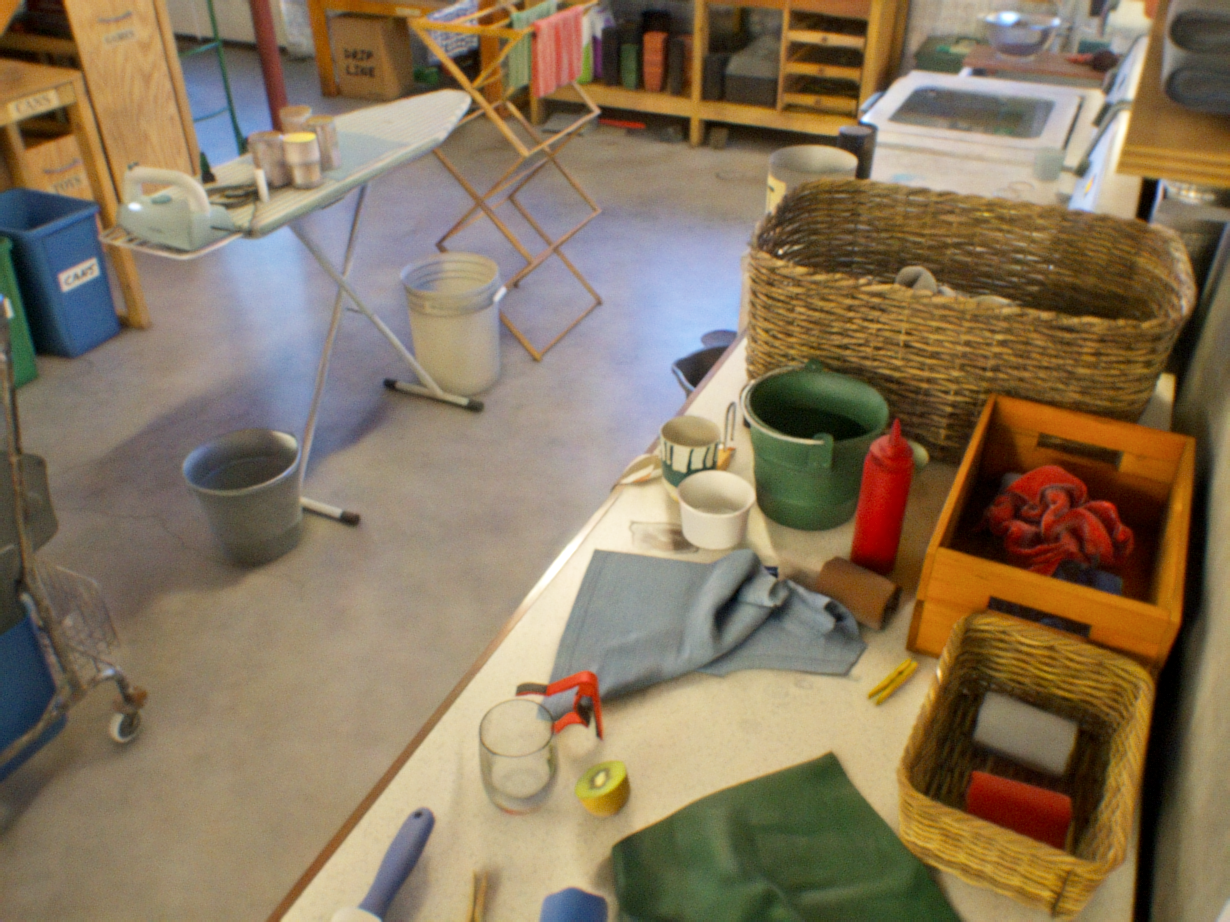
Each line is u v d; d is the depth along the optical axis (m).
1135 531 1.322
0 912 1.875
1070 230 1.581
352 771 2.126
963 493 1.249
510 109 3.611
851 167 1.943
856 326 1.403
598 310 3.837
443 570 2.640
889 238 1.702
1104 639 1.043
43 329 3.521
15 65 3.324
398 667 2.364
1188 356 1.729
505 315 3.809
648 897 0.910
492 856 0.954
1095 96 2.826
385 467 3.016
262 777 2.115
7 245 3.197
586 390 3.365
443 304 3.143
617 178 4.991
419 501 2.880
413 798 1.007
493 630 2.460
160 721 2.238
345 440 3.135
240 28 7.087
